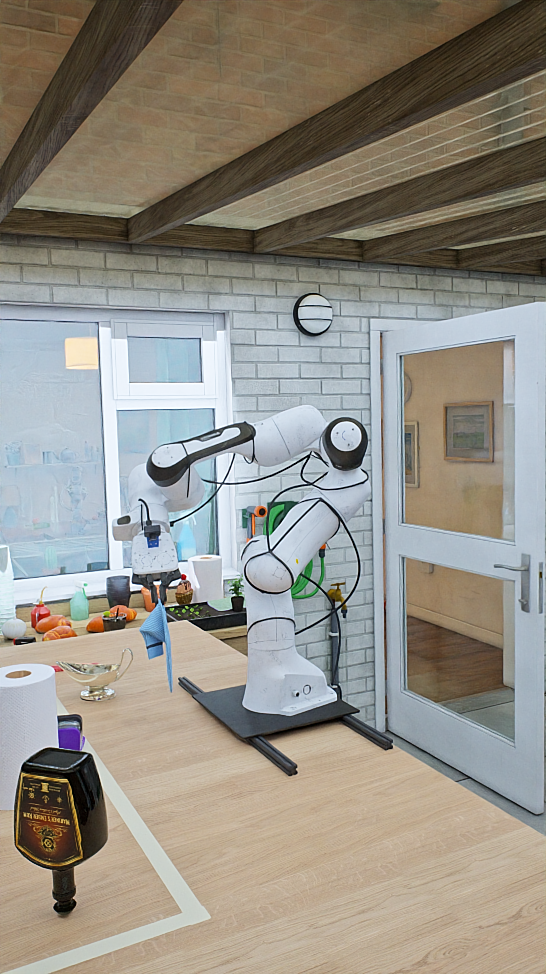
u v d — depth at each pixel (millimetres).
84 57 1269
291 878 1141
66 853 1021
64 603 3149
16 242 2999
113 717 1793
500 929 1015
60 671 2143
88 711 1835
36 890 1128
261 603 1753
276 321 3514
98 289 3150
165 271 3267
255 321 3463
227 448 1712
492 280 4045
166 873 1162
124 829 1292
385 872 1150
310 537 1712
